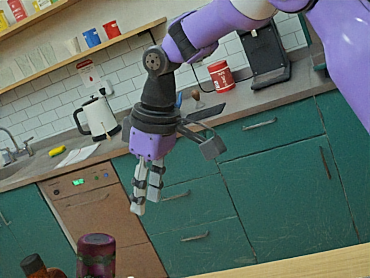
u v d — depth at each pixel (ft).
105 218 7.323
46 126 9.185
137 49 8.001
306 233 6.393
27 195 7.491
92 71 8.399
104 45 7.341
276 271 2.295
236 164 6.239
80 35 8.202
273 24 6.551
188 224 6.859
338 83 1.059
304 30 6.082
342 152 5.773
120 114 8.598
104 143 7.340
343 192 5.992
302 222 6.338
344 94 1.066
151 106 1.777
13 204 7.667
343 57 1.005
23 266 1.947
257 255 6.765
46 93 8.865
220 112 6.098
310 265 2.225
